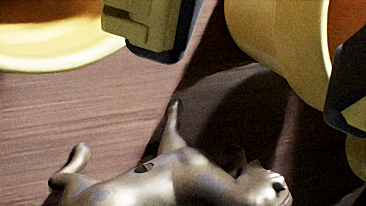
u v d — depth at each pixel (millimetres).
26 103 276
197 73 322
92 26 204
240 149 307
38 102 279
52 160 289
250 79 341
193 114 326
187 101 322
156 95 312
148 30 123
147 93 309
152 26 122
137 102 307
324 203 396
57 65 180
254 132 351
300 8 240
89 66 289
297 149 372
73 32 205
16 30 202
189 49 316
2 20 211
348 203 409
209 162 260
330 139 386
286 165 370
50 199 292
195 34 316
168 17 118
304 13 238
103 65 293
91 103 293
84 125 294
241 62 336
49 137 286
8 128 274
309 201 388
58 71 181
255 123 350
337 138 389
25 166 282
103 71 293
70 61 182
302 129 371
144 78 306
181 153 264
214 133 336
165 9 115
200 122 329
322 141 382
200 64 322
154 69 308
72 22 208
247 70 339
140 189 250
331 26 337
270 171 247
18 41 198
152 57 131
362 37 130
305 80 253
